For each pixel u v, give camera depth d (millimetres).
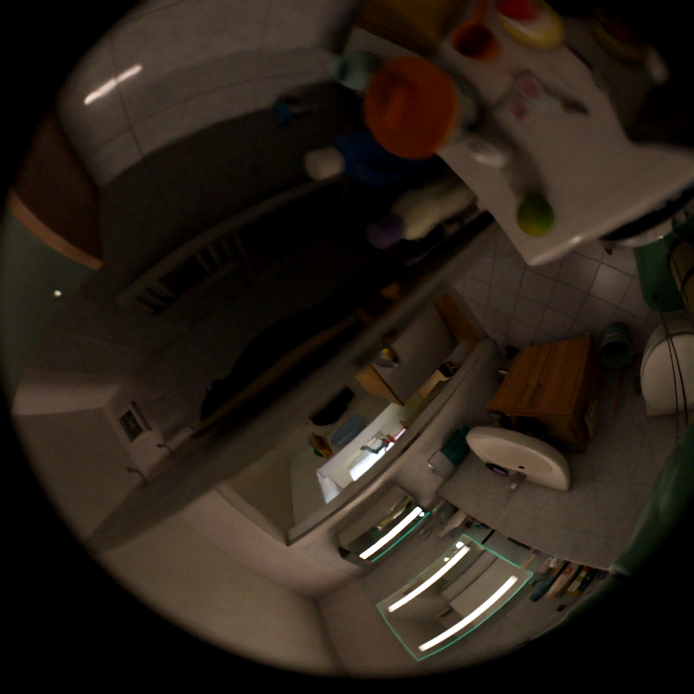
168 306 505
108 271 303
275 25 154
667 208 133
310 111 368
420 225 333
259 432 230
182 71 135
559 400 731
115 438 524
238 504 742
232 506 698
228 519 667
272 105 335
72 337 251
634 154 94
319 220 796
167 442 683
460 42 141
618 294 683
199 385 861
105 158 139
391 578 648
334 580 673
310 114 378
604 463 472
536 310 1156
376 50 222
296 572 636
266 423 236
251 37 155
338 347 355
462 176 301
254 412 312
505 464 836
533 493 654
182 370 846
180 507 152
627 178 119
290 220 675
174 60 105
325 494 1966
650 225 176
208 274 633
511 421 968
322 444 3256
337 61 223
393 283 427
